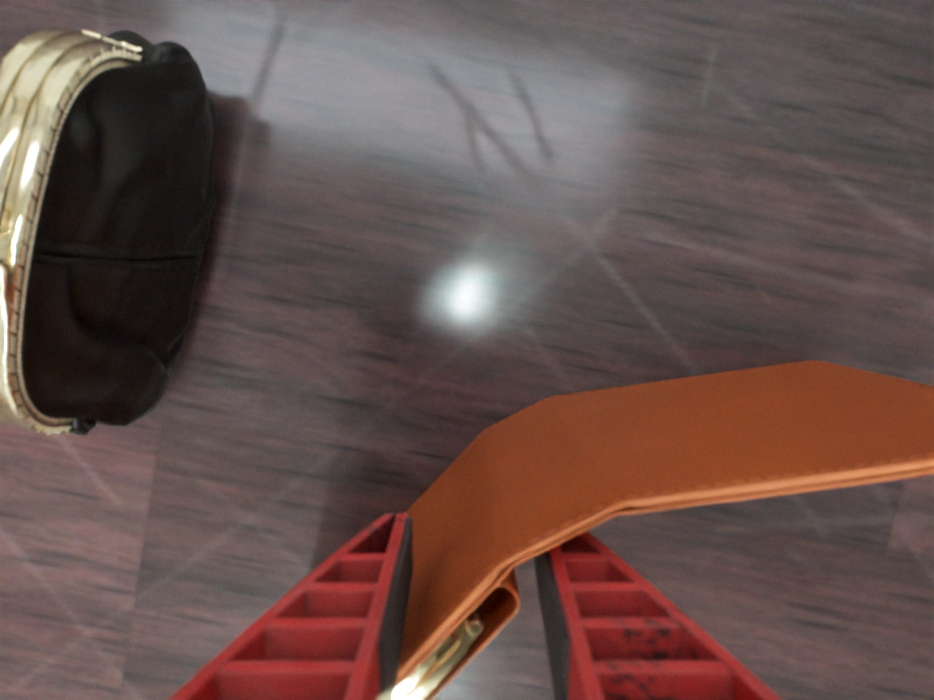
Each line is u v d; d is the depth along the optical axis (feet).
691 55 0.729
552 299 0.754
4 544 0.778
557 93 0.732
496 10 0.724
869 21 0.727
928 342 0.761
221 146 0.736
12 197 0.470
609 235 0.747
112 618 0.787
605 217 0.745
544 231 0.746
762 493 0.405
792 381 0.666
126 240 0.574
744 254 0.750
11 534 0.777
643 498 0.406
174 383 0.761
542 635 0.792
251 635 0.348
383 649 0.350
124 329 0.620
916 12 0.726
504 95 0.732
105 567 0.781
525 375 0.762
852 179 0.743
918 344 0.761
